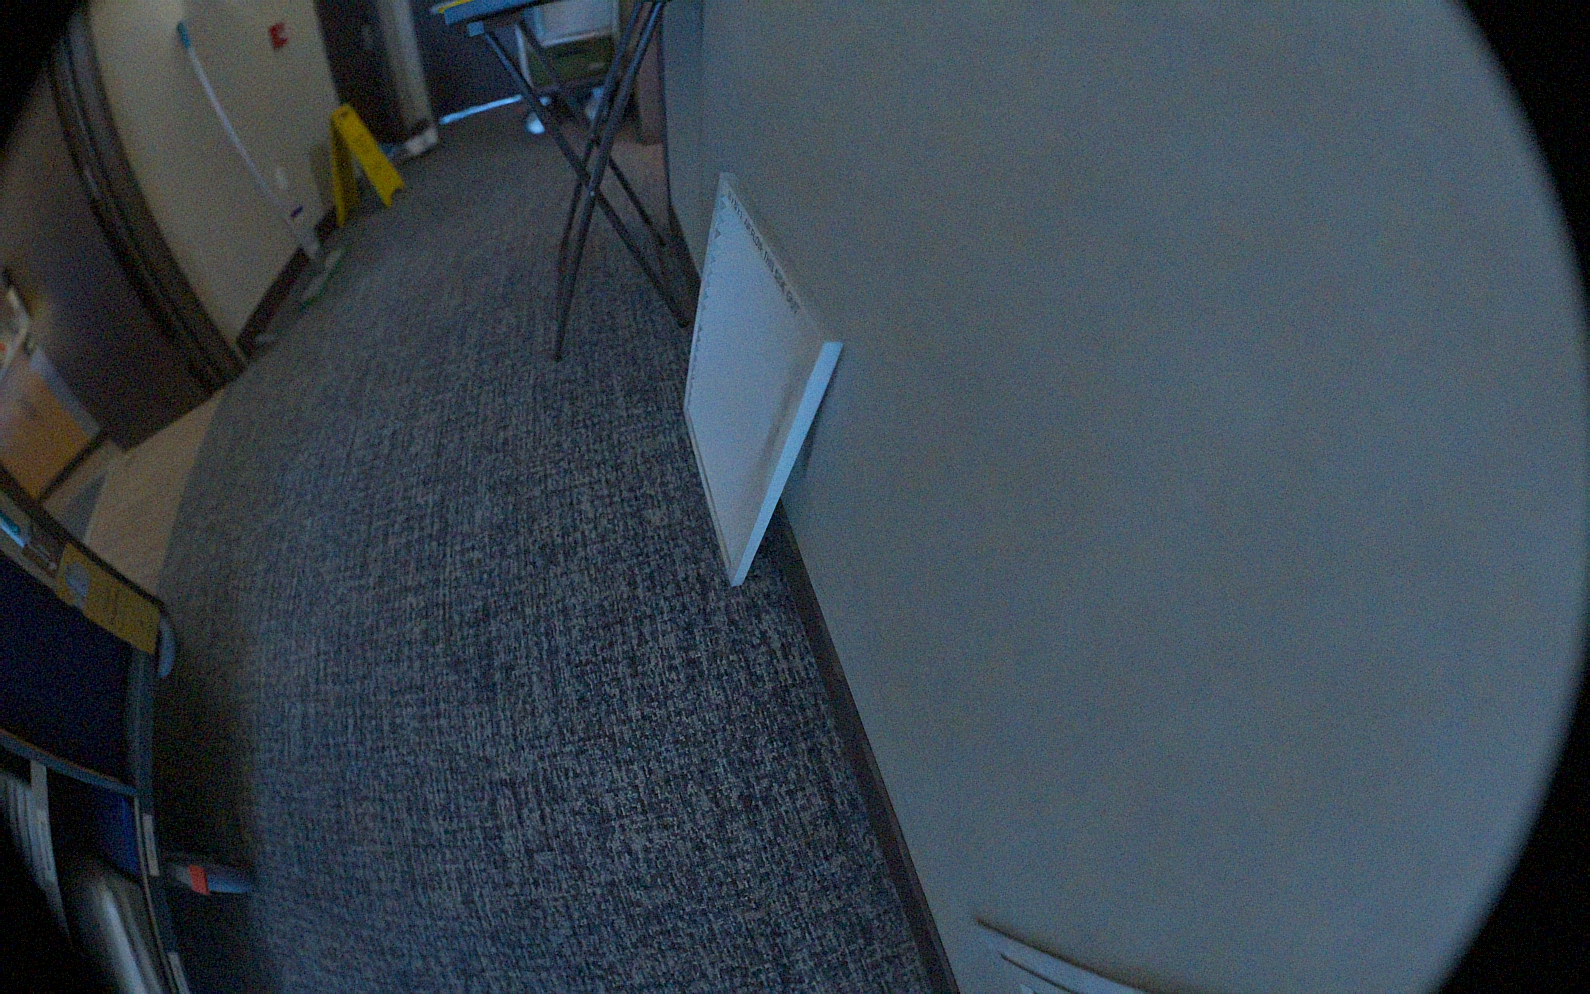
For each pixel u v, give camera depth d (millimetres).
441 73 2334
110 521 582
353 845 439
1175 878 118
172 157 420
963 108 180
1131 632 161
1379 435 54
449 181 1766
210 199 687
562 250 1158
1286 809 74
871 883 527
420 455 875
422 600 706
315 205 1409
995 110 162
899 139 238
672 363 1054
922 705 386
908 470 339
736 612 754
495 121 2410
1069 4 99
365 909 378
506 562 766
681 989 418
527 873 492
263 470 810
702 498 867
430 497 822
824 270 397
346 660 618
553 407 966
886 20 199
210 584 615
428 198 1661
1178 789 129
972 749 309
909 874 459
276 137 976
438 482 843
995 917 281
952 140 197
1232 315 96
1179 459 130
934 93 194
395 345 1071
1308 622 80
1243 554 106
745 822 575
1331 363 66
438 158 2028
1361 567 61
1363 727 52
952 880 363
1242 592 107
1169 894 119
